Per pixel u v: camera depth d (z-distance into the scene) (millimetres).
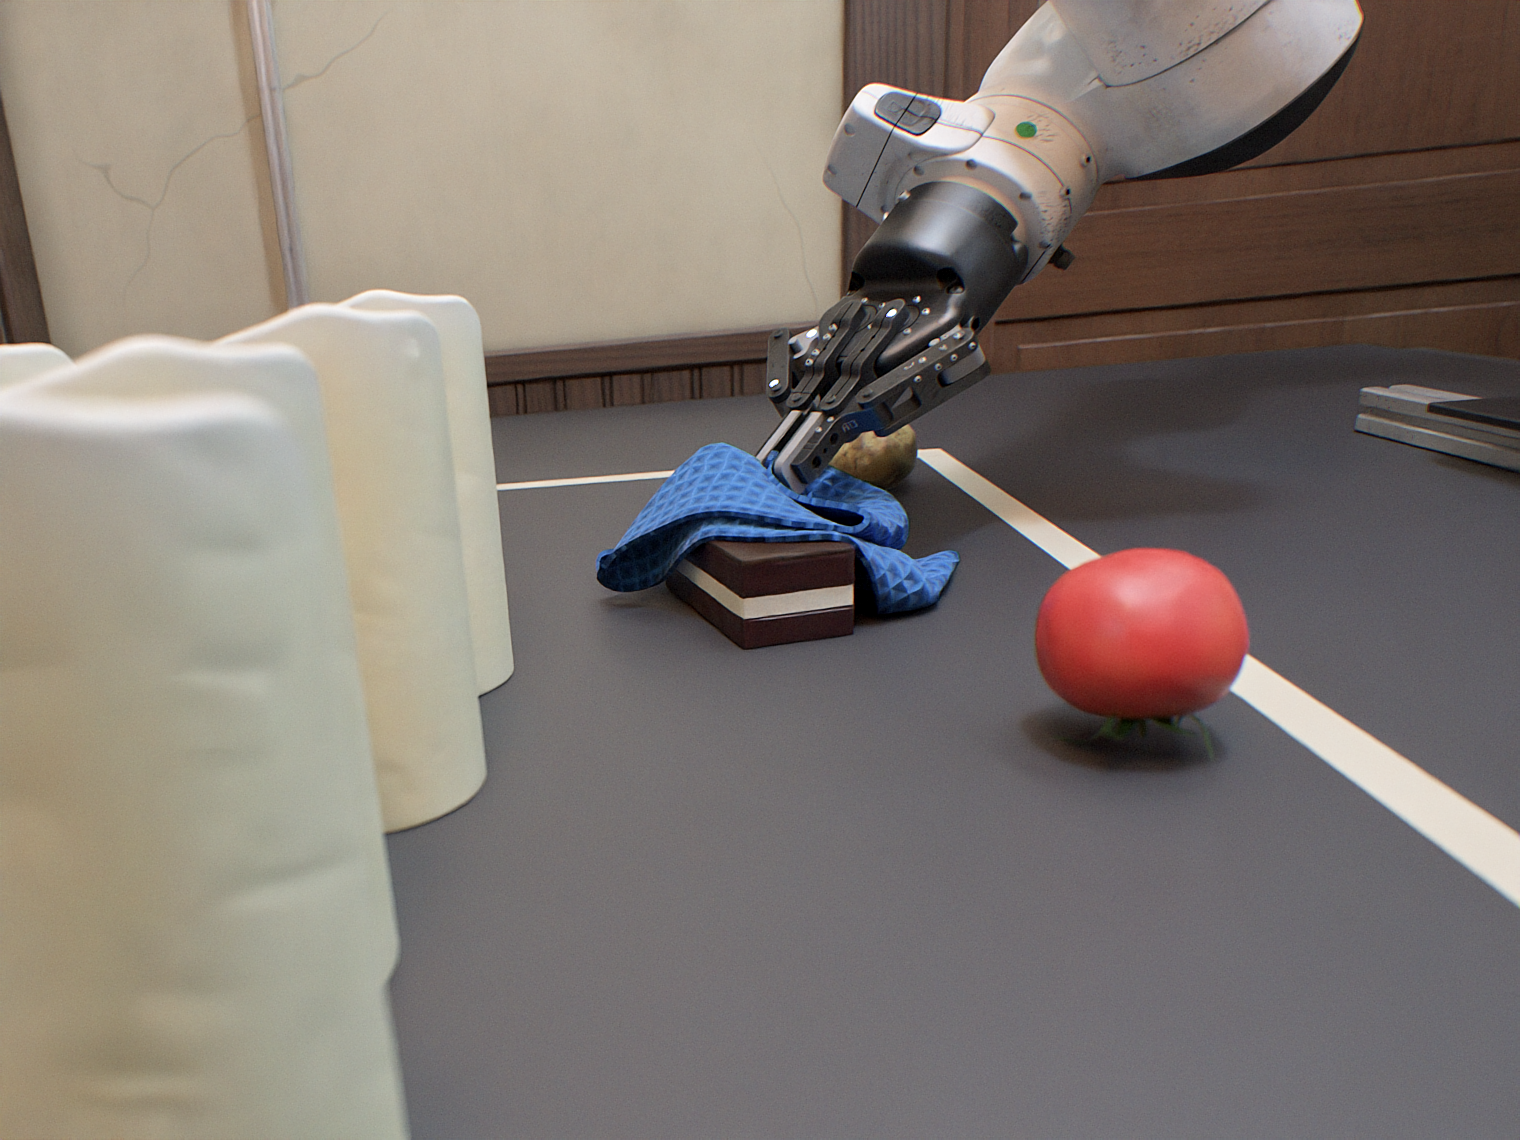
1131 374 1230
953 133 621
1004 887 340
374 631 388
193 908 168
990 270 610
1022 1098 260
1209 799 376
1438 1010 273
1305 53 548
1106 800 382
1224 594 385
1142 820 368
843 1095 266
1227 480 765
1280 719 425
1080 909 326
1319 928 307
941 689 483
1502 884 317
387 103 1370
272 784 175
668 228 1383
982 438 981
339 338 358
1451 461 754
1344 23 549
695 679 521
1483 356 1139
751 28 1306
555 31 1328
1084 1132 249
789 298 1395
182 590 158
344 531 376
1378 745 399
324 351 358
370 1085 205
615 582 640
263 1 1243
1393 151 1336
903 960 312
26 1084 169
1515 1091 247
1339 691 443
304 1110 189
